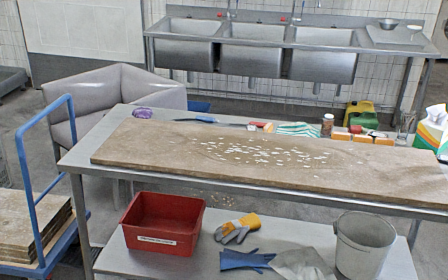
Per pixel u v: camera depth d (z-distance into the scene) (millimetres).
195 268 2109
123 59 4269
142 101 2707
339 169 1757
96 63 4343
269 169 1738
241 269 2113
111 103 3181
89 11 4095
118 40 4182
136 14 4025
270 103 4275
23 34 4334
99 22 4129
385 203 1613
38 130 3830
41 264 2094
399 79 3942
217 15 3884
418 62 3843
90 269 2103
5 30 4416
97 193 3037
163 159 1779
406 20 3680
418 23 3675
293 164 1778
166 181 1725
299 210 2939
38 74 4526
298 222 2440
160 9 4020
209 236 2311
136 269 2093
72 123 2178
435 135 1912
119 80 3221
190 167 1731
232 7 3893
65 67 4429
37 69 4499
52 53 4379
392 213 1605
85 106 3046
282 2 3797
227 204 2967
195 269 2103
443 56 5778
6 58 4571
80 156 1834
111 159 1767
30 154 3471
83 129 2878
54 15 4178
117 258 2154
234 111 4326
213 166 1743
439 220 1584
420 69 3869
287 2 3789
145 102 2723
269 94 4231
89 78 3072
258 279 2062
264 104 4292
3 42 4486
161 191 3077
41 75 4525
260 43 3344
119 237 2286
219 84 4274
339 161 1813
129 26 4093
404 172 1755
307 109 4237
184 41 3492
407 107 4054
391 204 1609
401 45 3328
